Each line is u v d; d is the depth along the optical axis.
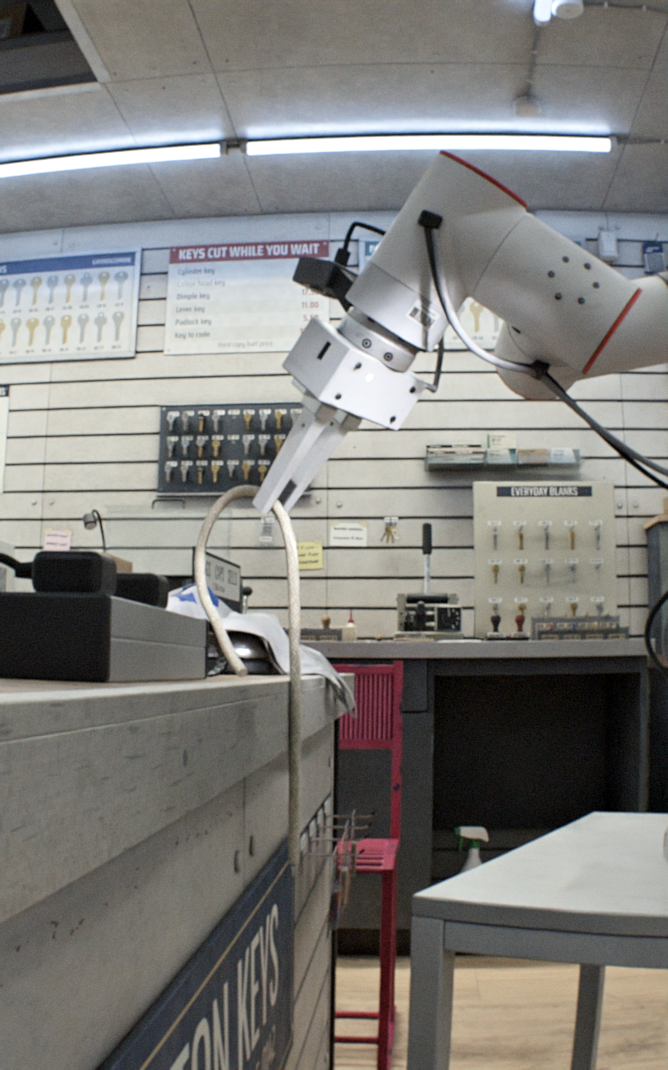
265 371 3.427
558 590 2.983
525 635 2.632
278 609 3.301
